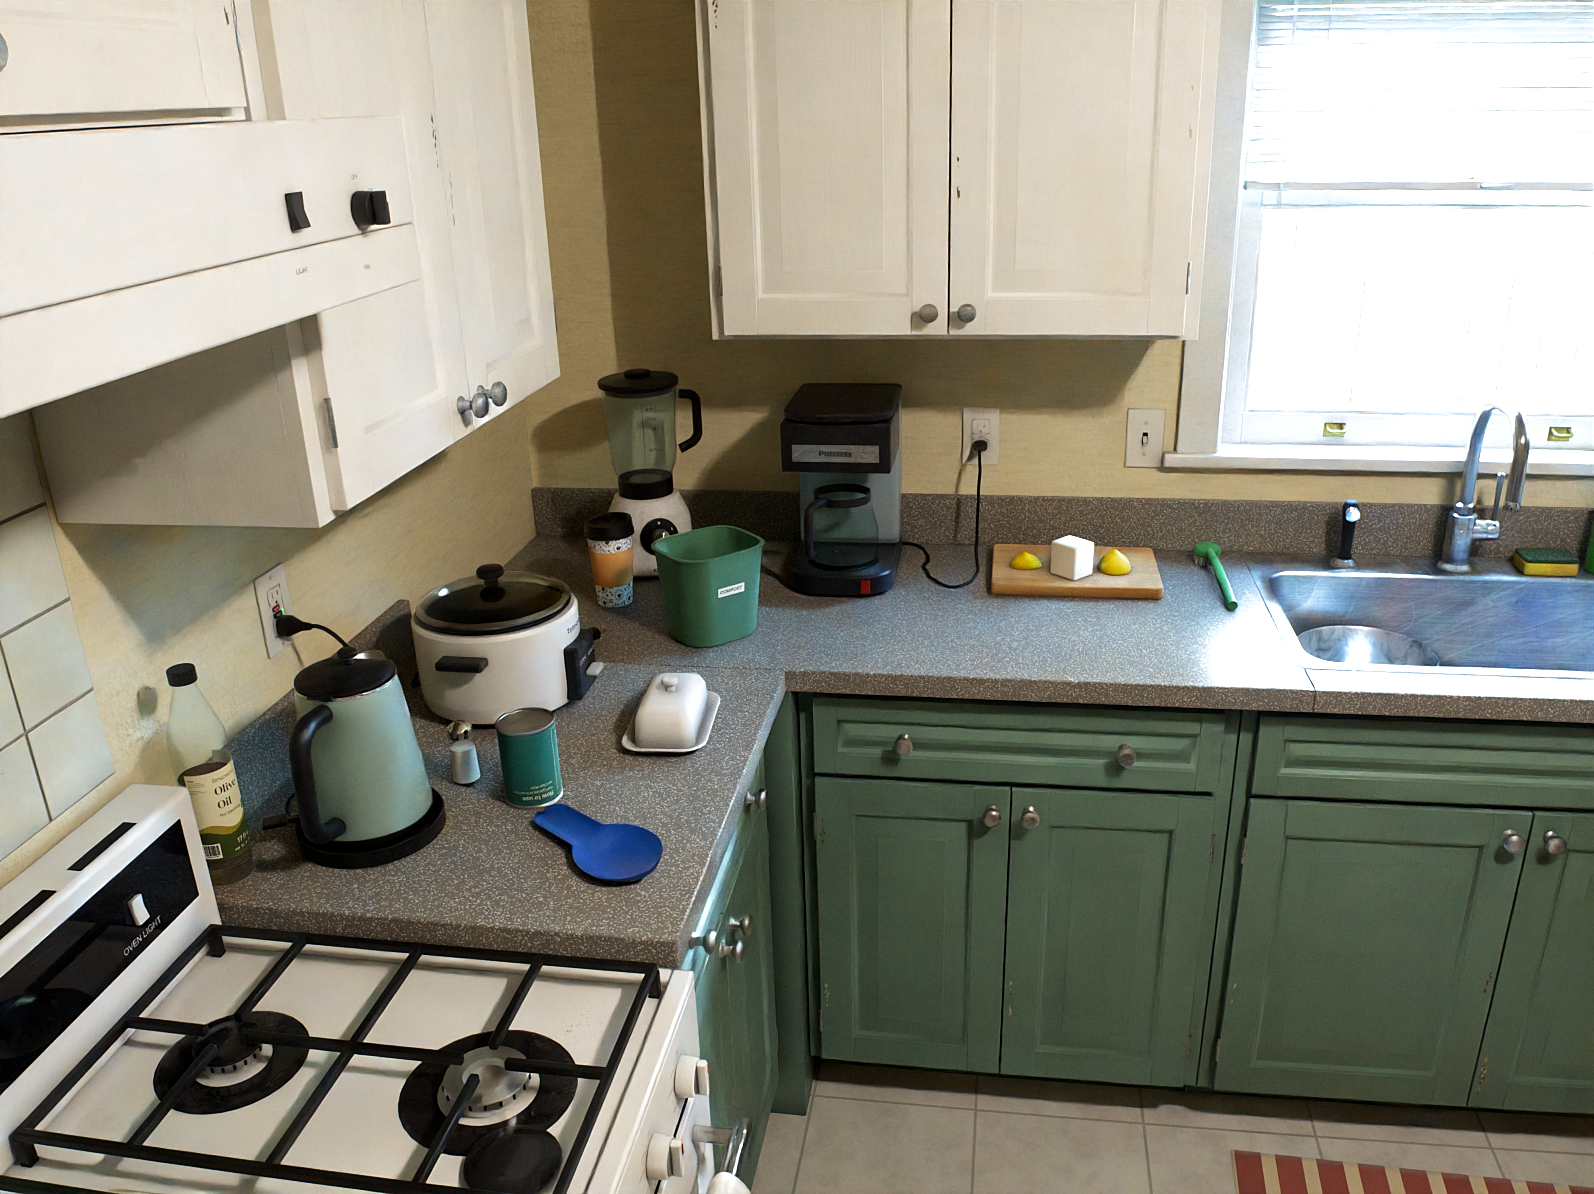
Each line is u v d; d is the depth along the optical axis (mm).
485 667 1763
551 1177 1100
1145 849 2056
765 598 2284
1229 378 2406
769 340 2451
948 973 2210
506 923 1396
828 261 2063
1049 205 1976
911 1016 2255
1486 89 2101
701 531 2155
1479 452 2221
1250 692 1888
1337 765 1953
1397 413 2384
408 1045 1273
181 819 1365
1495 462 2288
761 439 2528
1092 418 2408
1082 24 1872
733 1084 1867
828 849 2150
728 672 1995
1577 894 1966
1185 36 1854
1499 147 2117
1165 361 2346
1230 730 1974
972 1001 2220
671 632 2120
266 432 1217
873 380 2448
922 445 2480
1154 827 2036
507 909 1421
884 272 2056
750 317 2116
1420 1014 2089
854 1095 2383
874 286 2071
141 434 1240
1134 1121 2295
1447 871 1984
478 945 1406
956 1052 2268
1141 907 2098
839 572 2270
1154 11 1855
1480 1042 2090
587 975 1361
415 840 1528
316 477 1237
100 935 1238
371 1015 1257
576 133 2362
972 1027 2241
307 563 1785
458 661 1759
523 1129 1152
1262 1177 2158
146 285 758
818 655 2045
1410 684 1877
